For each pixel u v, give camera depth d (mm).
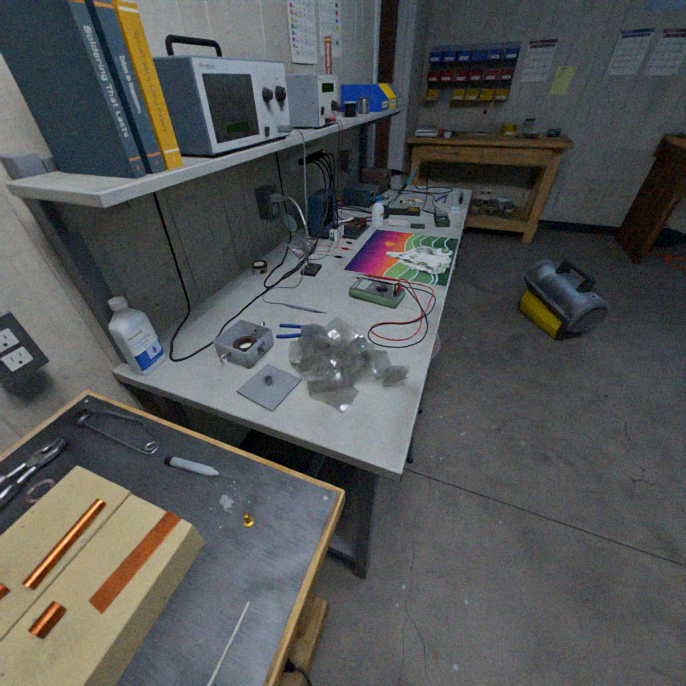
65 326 647
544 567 1093
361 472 652
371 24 1737
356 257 1212
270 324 888
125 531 421
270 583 426
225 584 426
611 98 2772
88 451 587
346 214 1613
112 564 392
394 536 1176
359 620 995
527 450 1437
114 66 423
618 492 1284
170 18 712
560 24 2637
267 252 1268
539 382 1755
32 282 581
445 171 3563
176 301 897
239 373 740
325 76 912
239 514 495
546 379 1771
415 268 1117
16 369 543
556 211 3396
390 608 1016
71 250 589
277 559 447
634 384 1730
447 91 3139
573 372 1809
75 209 530
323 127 987
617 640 948
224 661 369
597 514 1221
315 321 895
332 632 975
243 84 626
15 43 420
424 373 728
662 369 1813
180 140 603
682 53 2492
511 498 1274
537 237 3342
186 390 702
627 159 2958
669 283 2555
